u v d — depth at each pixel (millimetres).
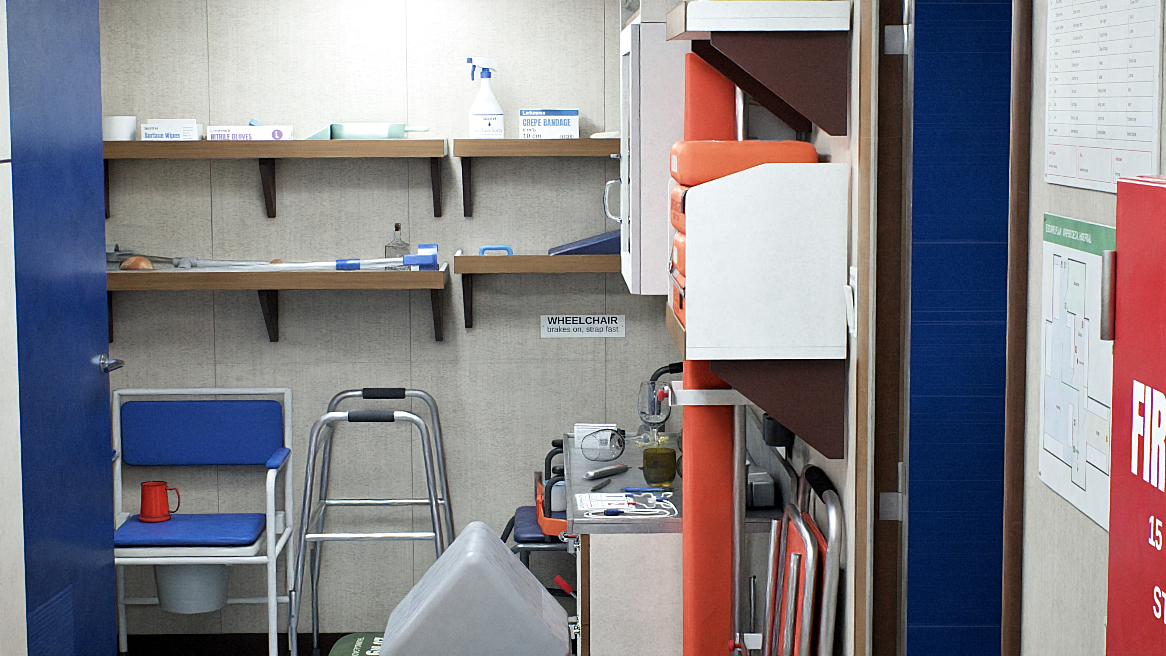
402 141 6132
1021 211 2392
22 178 5035
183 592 6084
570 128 6219
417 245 6415
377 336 6442
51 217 5242
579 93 6375
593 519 4565
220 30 6335
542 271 6160
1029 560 2400
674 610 4589
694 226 3770
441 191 6392
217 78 6350
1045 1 2307
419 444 6480
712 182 3762
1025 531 2419
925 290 3523
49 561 5239
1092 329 2099
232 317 6427
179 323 6426
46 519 5216
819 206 3770
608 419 6483
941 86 3487
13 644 3454
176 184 6381
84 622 5513
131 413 6355
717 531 4425
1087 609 2143
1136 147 1939
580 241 6324
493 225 6412
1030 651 2397
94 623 5596
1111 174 2025
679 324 3913
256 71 6350
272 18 6334
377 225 6406
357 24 6341
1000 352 3536
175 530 6056
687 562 4525
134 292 6413
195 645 6526
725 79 4338
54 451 5272
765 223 3772
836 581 3869
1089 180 2108
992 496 3562
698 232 3771
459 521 6508
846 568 3873
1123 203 1379
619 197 6411
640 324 6453
